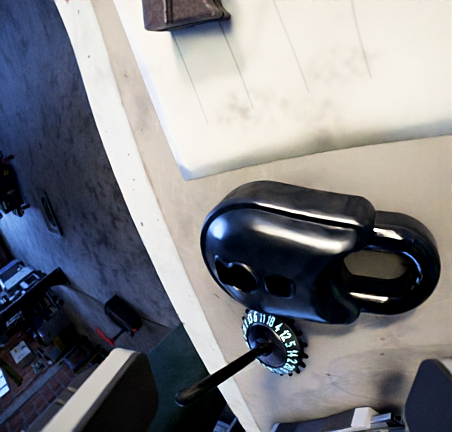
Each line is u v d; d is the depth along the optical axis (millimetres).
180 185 107
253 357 105
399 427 102
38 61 1442
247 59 67
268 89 69
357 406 125
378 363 100
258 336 115
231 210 82
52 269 3800
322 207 69
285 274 74
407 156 58
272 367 113
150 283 2063
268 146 79
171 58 78
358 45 50
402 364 93
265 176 86
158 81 86
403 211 66
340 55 54
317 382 130
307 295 74
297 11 52
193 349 1692
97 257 2394
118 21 78
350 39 50
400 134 56
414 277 64
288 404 162
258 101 73
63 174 1984
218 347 164
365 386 112
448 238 61
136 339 3089
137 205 129
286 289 81
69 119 1572
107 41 86
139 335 2931
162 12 56
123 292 2475
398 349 90
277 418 187
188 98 84
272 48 62
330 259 65
